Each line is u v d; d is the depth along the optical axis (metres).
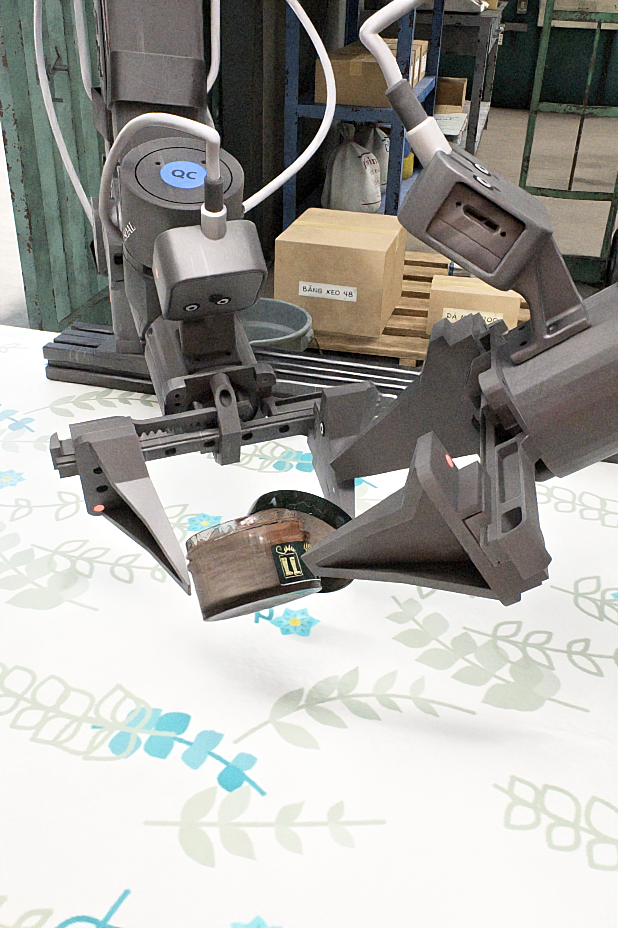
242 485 0.587
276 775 0.380
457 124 4.768
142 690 0.422
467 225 0.284
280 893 0.333
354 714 0.413
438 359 0.380
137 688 0.423
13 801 0.365
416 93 3.526
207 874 0.338
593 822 0.365
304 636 0.459
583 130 6.214
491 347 0.327
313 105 3.157
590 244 3.670
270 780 0.378
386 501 0.313
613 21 2.771
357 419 0.429
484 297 2.285
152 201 0.414
